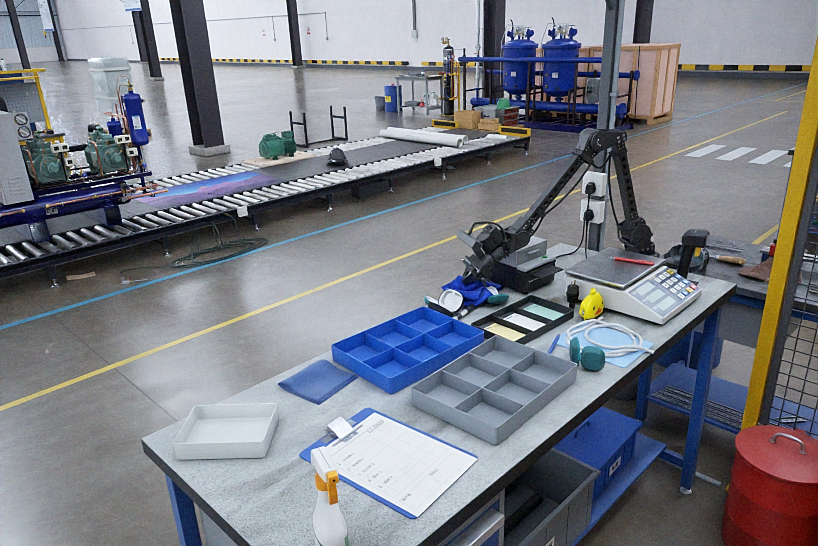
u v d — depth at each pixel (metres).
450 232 5.719
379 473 1.305
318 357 1.785
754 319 2.447
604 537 2.293
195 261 5.245
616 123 10.291
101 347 3.851
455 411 1.435
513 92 11.339
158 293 4.623
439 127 9.982
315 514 1.071
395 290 4.508
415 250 5.295
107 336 3.989
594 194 2.440
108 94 11.418
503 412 1.492
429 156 7.755
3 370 3.630
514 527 2.109
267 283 4.726
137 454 2.852
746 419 2.390
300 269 4.977
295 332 3.940
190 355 3.710
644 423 2.912
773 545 2.073
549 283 2.224
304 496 1.255
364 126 12.084
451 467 1.314
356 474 1.305
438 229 5.817
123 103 5.548
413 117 13.013
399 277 4.739
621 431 2.355
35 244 5.117
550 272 2.130
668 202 6.365
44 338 3.998
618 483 2.317
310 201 6.944
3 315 4.358
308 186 6.479
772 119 10.958
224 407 1.497
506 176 7.714
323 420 1.496
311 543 1.140
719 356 3.357
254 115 14.307
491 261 2.036
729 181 7.061
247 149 10.182
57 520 2.482
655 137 9.795
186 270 5.051
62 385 3.445
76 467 2.783
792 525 2.028
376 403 1.555
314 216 6.379
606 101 2.334
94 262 5.316
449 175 7.884
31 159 4.984
